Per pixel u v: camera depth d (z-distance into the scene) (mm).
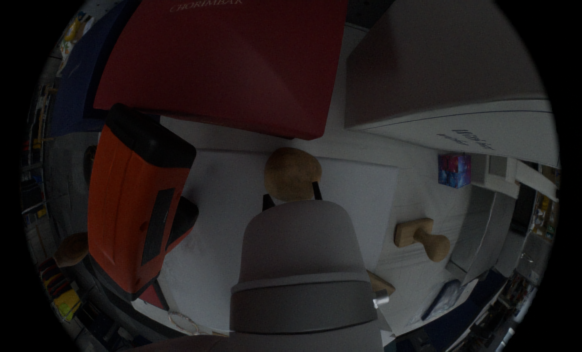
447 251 130
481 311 305
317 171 151
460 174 155
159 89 57
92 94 56
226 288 205
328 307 53
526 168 72
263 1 52
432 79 53
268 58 58
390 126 118
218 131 175
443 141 116
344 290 60
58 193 944
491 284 449
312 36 57
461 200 206
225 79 58
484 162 141
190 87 58
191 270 199
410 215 202
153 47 52
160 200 63
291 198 154
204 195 184
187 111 60
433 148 177
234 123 78
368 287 68
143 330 1378
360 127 148
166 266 197
